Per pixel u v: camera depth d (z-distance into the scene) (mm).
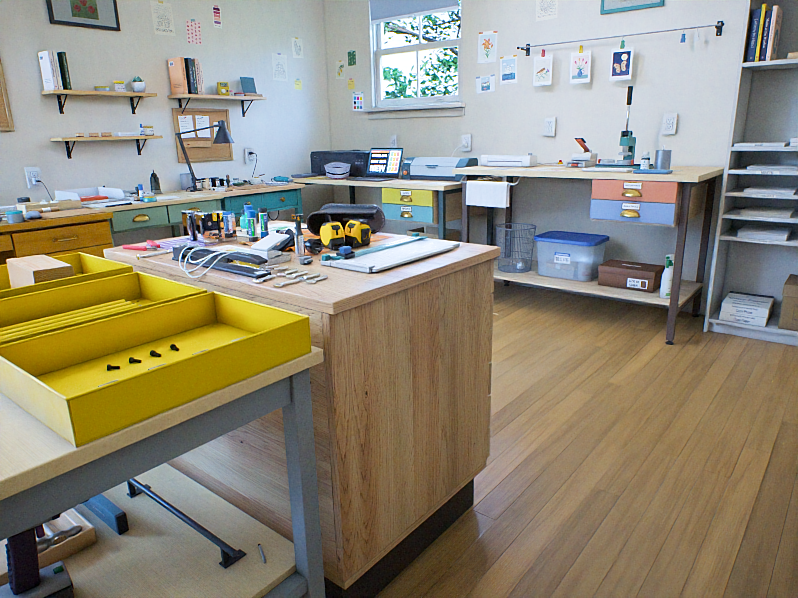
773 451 2021
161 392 841
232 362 932
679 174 2808
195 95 3856
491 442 2121
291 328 1021
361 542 1314
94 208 3106
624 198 2953
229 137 3989
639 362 2808
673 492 1808
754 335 3079
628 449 2054
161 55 3815
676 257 2907
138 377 810
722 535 1614
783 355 2853
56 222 2709
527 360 2862
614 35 3453
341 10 4705
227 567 1204
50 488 764
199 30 3994
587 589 1436
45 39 3281
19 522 740
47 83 3264
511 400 2445
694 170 3033
